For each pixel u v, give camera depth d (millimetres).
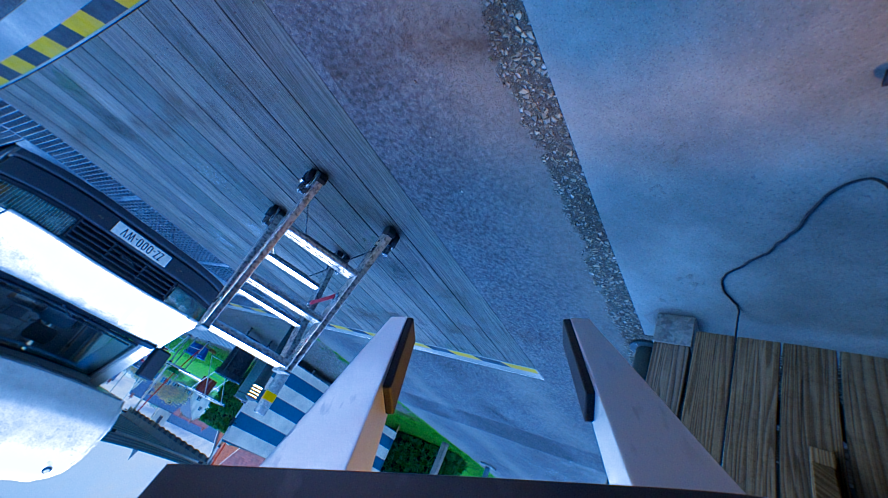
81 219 3714
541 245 1780
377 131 1628
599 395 94
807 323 1520
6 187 3528
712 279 1531
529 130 1335
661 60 1018
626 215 1450
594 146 1281
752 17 890
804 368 1490
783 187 1151
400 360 114
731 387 1548
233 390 11611
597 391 95
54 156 3494
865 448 1335
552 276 1932
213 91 1863
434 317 2937
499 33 1129
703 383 1593
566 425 3657
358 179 1947
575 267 1808
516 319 2434
